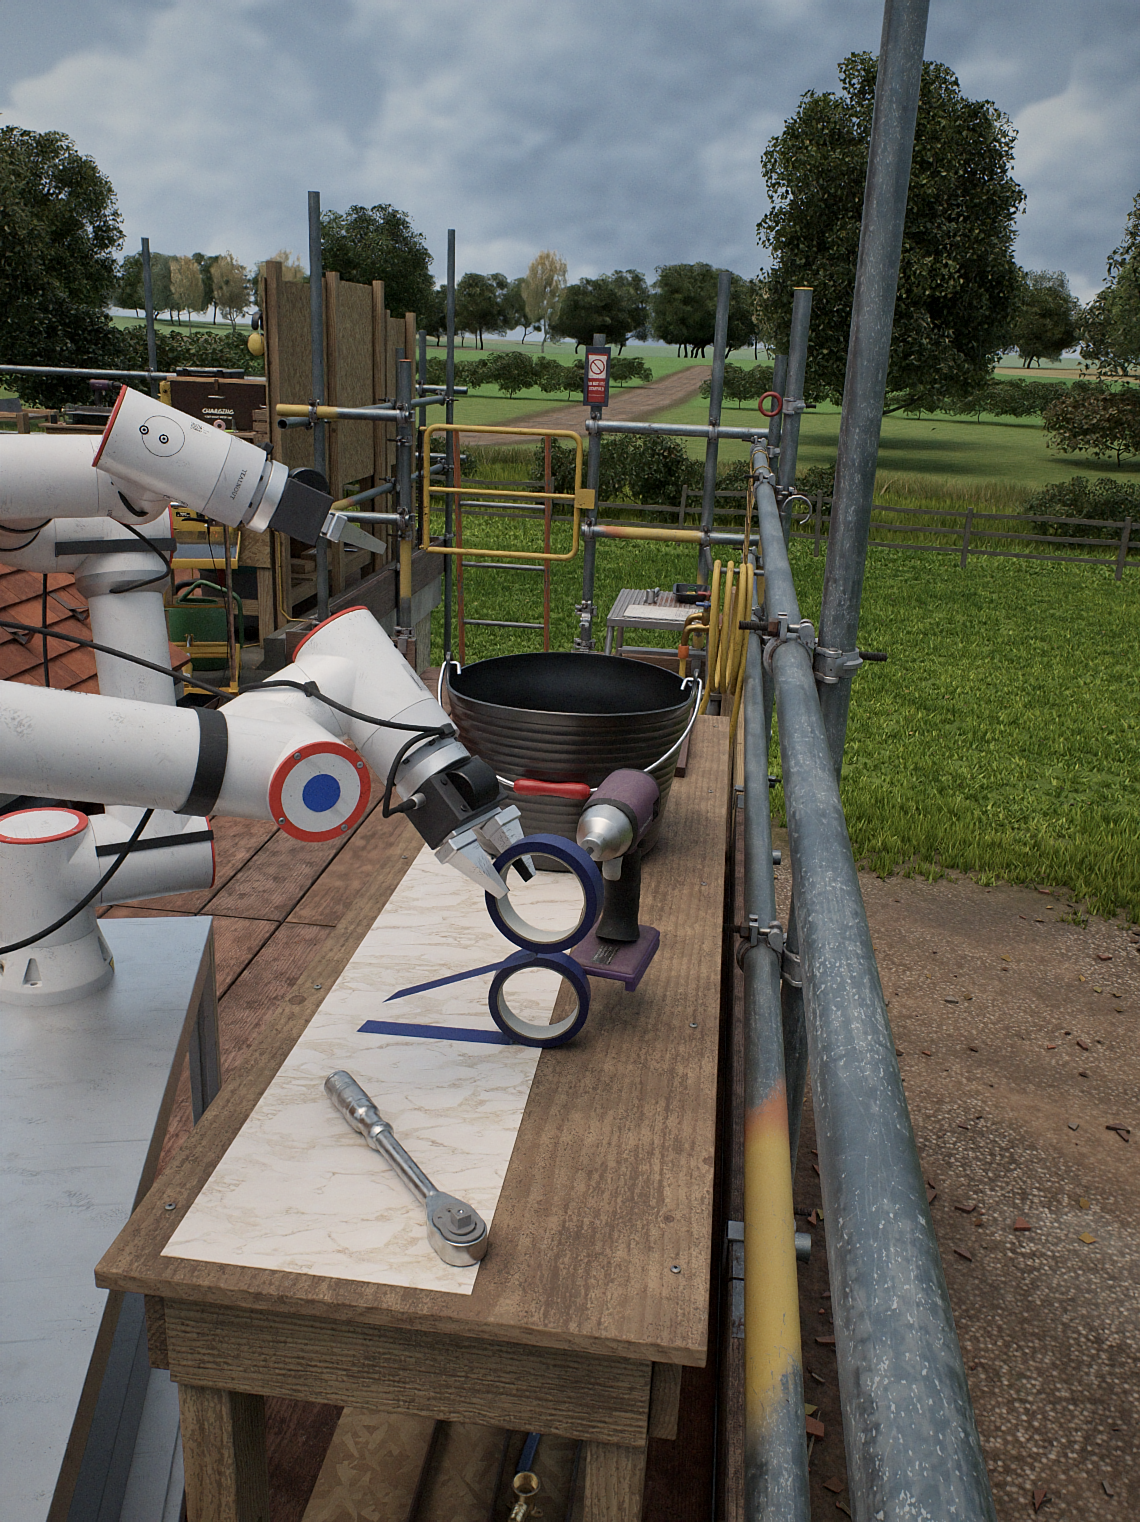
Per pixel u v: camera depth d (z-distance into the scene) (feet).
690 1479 5.602
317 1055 3.948
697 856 5.631
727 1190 6.961
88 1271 3.661
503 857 3.431
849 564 5.095
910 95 4.560
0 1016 4.980
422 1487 4.640
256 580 20.234
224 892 11.240
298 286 19.417
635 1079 3.897
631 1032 4.163
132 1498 4.844
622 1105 3.761
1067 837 36.280
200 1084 6.040
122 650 5.167
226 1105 3.679
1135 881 32.974
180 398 26.009
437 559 26.976
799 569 78.454
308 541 3.926
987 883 32.767
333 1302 2.957
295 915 10.854
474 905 5.041
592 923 3.399
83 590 5.183
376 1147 3.466
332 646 3.456
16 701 2.727
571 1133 3.617
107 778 2.830
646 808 3.947
